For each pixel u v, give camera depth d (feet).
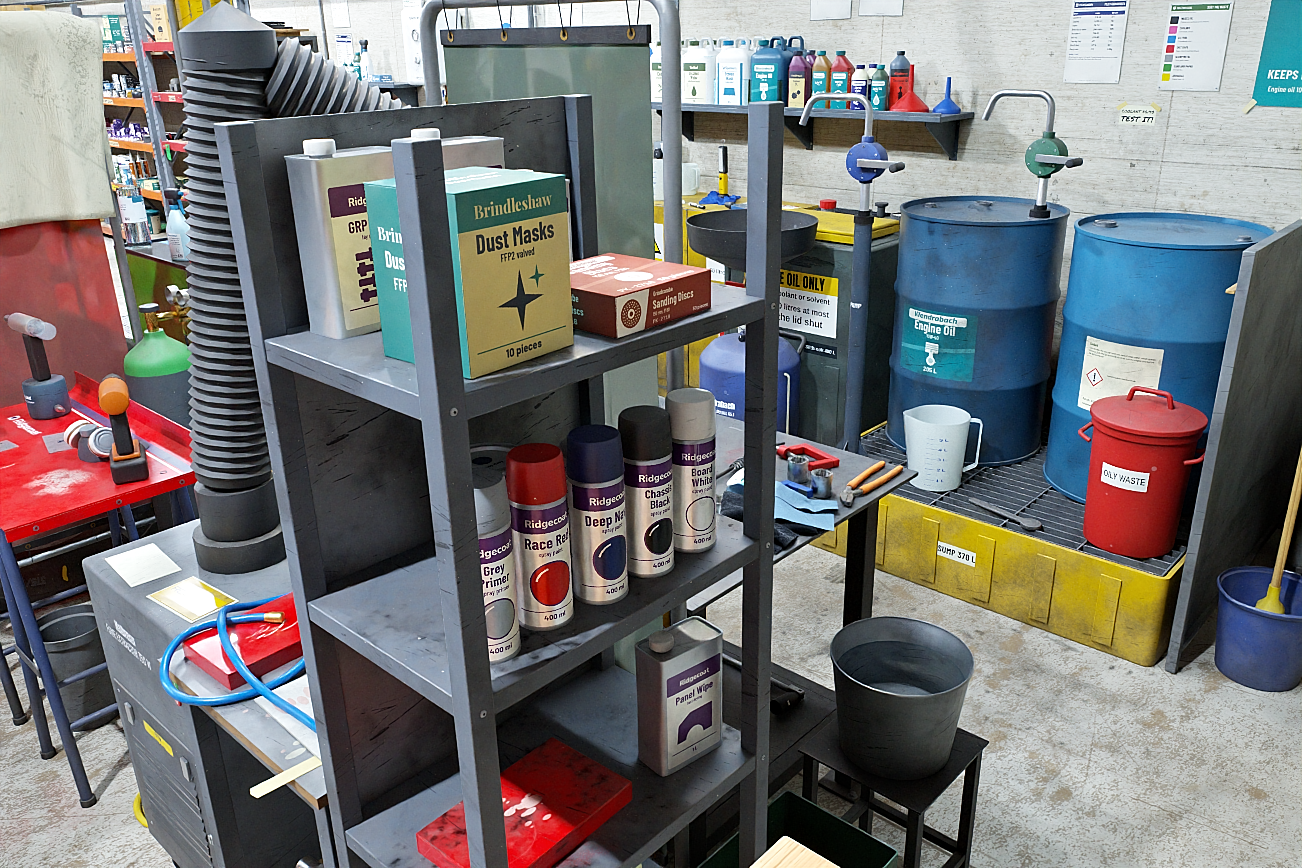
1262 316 9.298
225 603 6.251
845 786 8.499
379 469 4.152
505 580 3.470
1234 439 9.625
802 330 13.703
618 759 4.758
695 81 15.998
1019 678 9.903
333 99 5.998
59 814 8.431
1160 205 12.724
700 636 4.623
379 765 4.518
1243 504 10.648
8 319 9.435
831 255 13.066
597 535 3.793
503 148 3.897
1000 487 11.790
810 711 8.225
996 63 13.602
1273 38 11.434
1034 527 10.629
